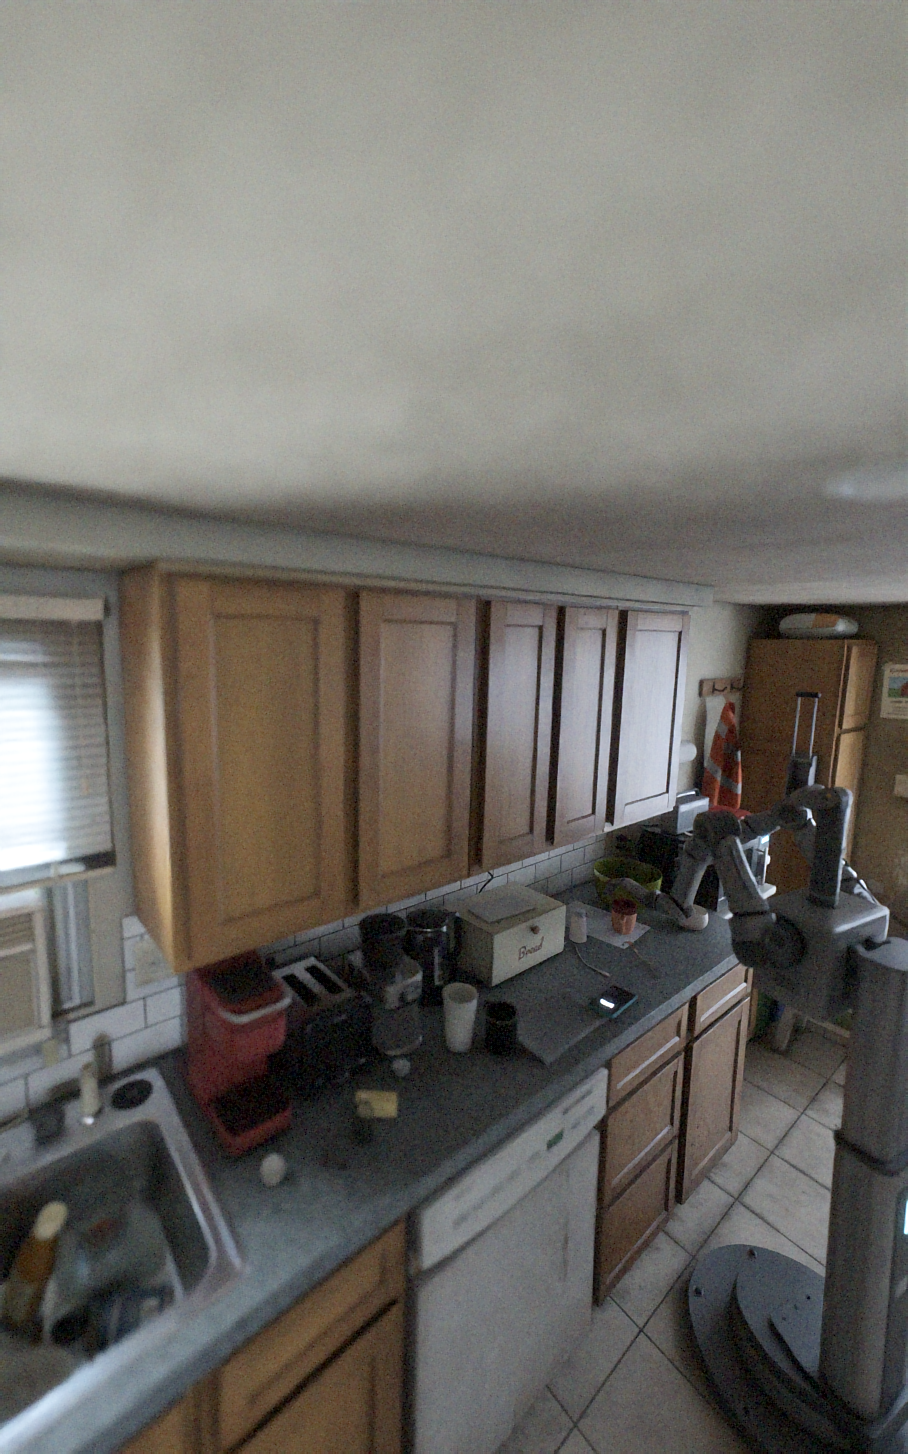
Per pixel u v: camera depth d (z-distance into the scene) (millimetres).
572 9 189
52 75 216
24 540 832
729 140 235
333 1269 1020
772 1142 2302
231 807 1123
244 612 1085
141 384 461
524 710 1612
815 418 512
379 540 1200
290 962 1479
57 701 1170
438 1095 1300
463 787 1492
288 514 951
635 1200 1708
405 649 1335
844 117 227
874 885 3185
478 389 459
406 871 1409
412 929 1615
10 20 199
